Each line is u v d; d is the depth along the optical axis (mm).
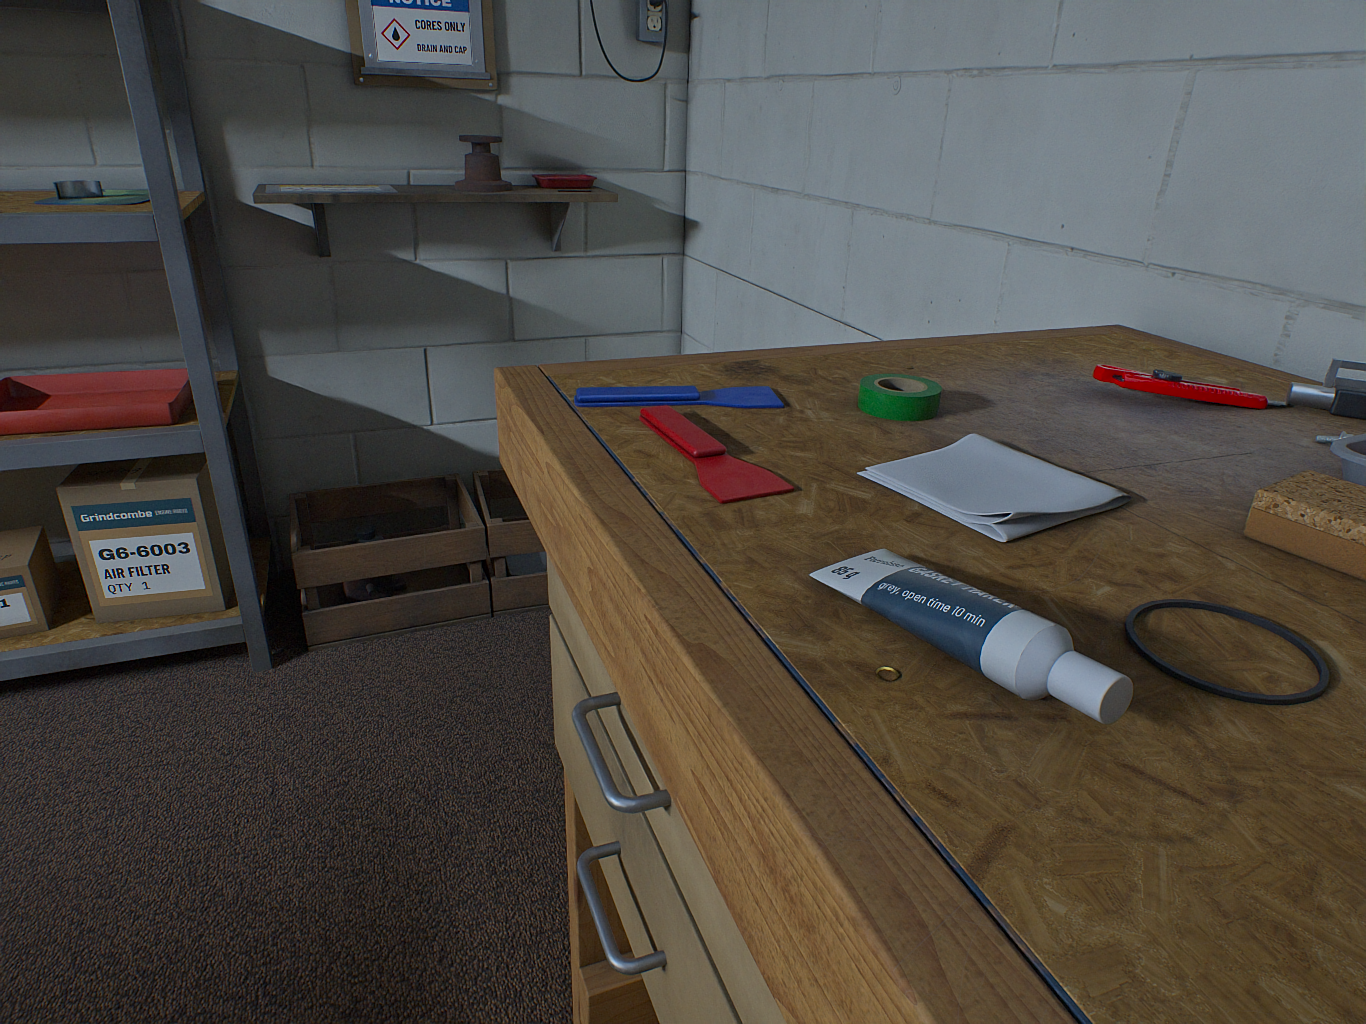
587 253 2192
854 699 342
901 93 1353
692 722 366
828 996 274
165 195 1444
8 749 1600
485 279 2126
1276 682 361
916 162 1340
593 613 514
